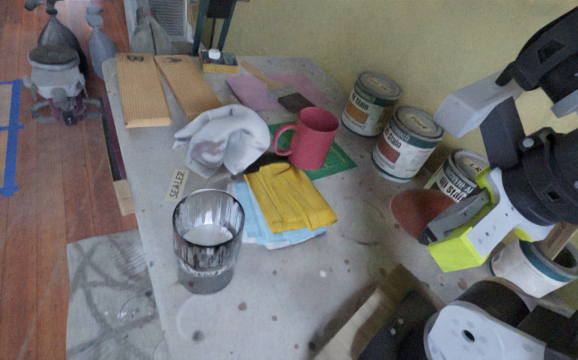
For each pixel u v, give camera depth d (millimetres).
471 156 553
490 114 227
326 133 533
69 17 2307
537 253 441
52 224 1152
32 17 2181
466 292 291
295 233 466
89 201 1256
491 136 233
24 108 1540
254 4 1332
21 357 859
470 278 503
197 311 370
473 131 624
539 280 450
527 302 274
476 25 581
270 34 1263
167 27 1775
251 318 379
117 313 991
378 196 594
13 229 1105
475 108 208
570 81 180
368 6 794
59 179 1297
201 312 371
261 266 432
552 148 205
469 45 598
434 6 644
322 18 961
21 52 1862
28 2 1511
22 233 1102
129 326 971
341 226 519
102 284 1041
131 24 1676
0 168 1268
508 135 224
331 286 435
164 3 1683
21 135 1415
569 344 214
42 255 1065
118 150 1074
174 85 668
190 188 501
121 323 973
